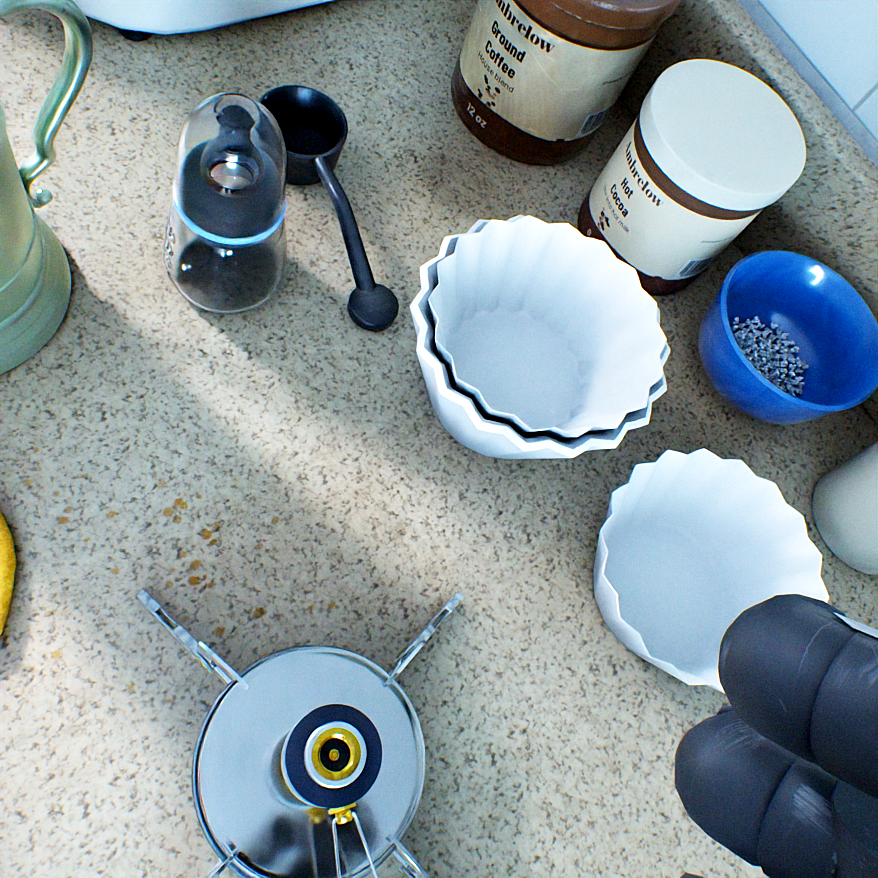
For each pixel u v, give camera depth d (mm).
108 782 325
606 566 414
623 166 442
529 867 352
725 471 403
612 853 362
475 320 421
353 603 376
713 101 426
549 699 381
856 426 492
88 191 423
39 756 323
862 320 454
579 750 376
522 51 441
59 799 319
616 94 475
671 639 408
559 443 354
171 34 476
